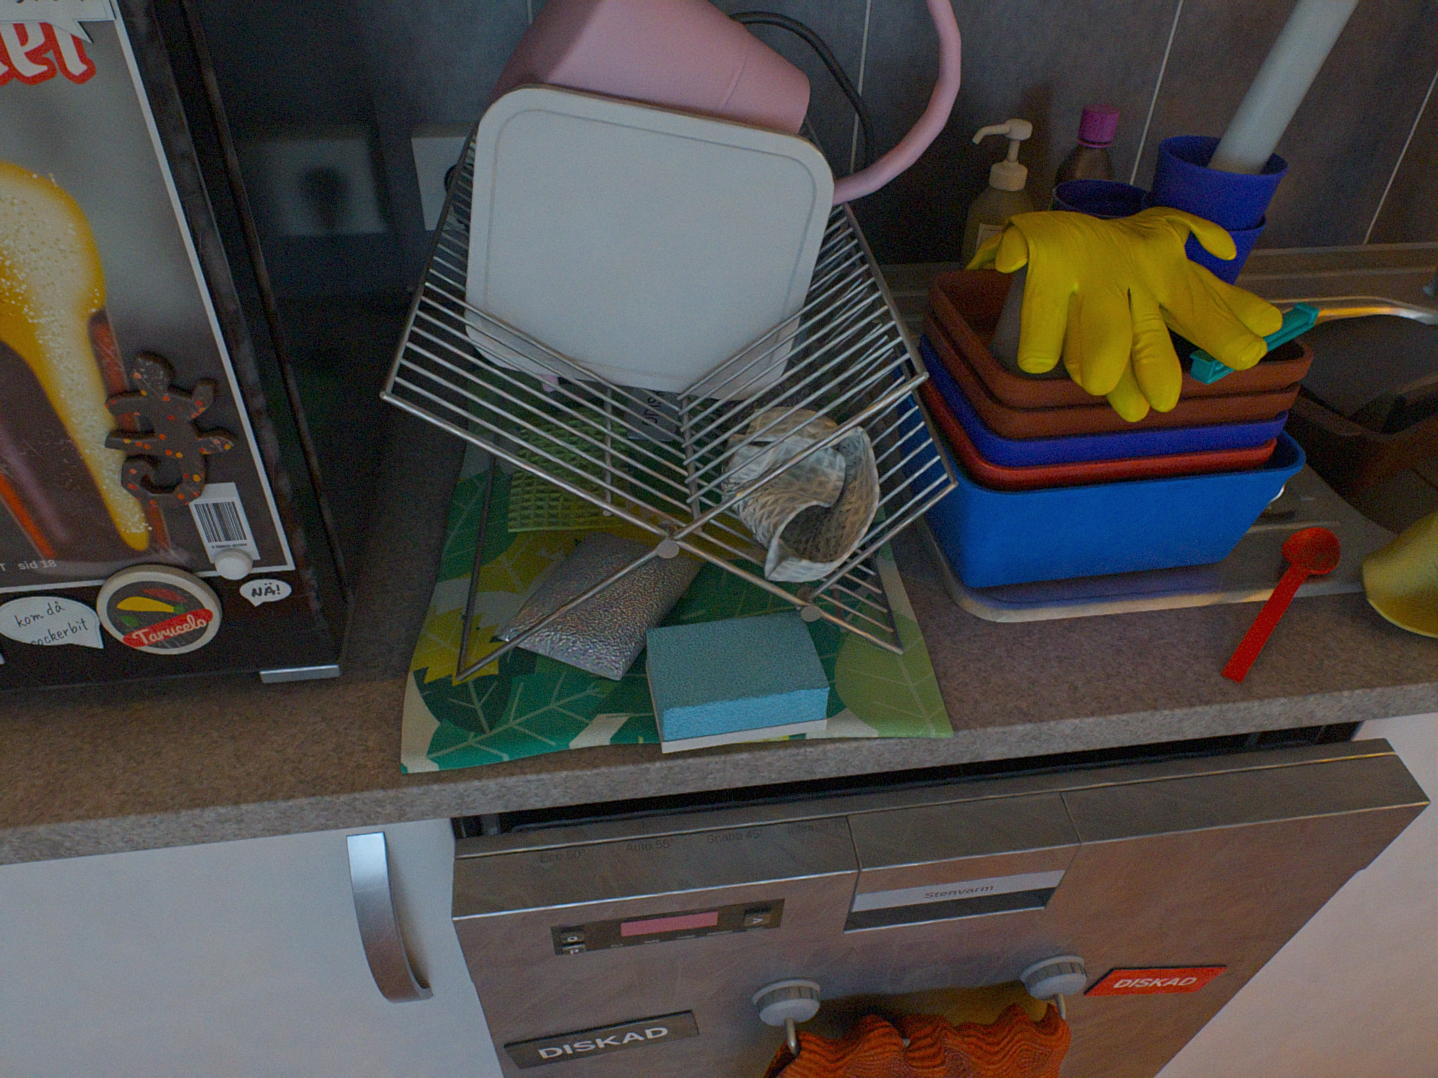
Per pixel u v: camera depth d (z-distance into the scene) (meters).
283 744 0.584
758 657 0.588
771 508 0.599
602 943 0.607
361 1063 0.787
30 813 0.544
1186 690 0.632
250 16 0.512
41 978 0.660
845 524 0.617
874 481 0.594
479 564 0.694
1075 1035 0.866
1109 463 0.636
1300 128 1.066
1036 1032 0.722
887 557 0.716
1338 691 0.634
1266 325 0.598
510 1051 0.703
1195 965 0.787
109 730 0.589
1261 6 0.983
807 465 0.642
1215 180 0.613
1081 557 0.680
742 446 0.577
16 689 0.576
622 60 0.555
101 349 0.460
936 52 0.966
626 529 0.737
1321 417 0.826
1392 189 1.127
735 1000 0.705
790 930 0.633
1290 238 1.146
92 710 0.600
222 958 0.675
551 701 0.606
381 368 0.793
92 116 0.402
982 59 0.976
